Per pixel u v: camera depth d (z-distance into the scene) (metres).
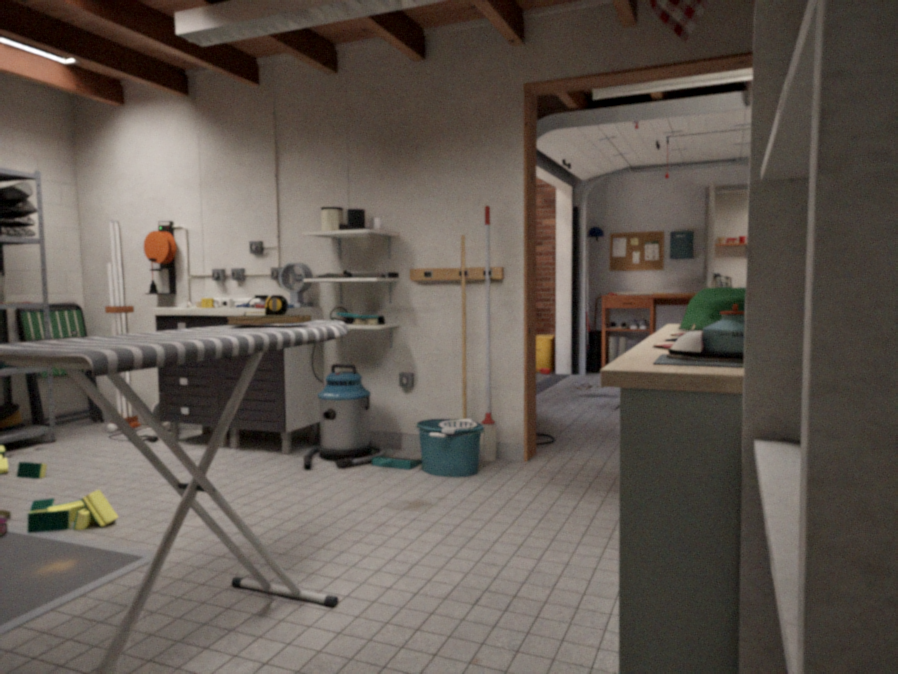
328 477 3.575
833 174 0.173
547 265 8.018
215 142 4.565
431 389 4.058
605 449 4.121
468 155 3.855
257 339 1.763
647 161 6.809
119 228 4.971
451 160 3.899
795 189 0.864
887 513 0.174
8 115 4.630
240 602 2.178
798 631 0.195
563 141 5.507
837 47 0.171
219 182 4.578
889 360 0.171
